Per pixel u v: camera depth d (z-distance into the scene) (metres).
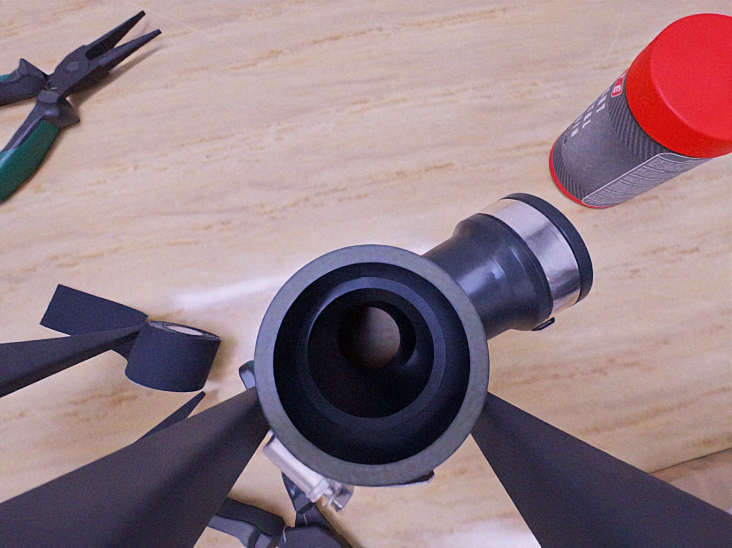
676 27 0.157
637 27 0.269
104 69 0.252
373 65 0.264
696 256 0.235
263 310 0.230
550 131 0.253
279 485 0.210
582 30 0.269
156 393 0.221
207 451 0.055
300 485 0.078
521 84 0.260
